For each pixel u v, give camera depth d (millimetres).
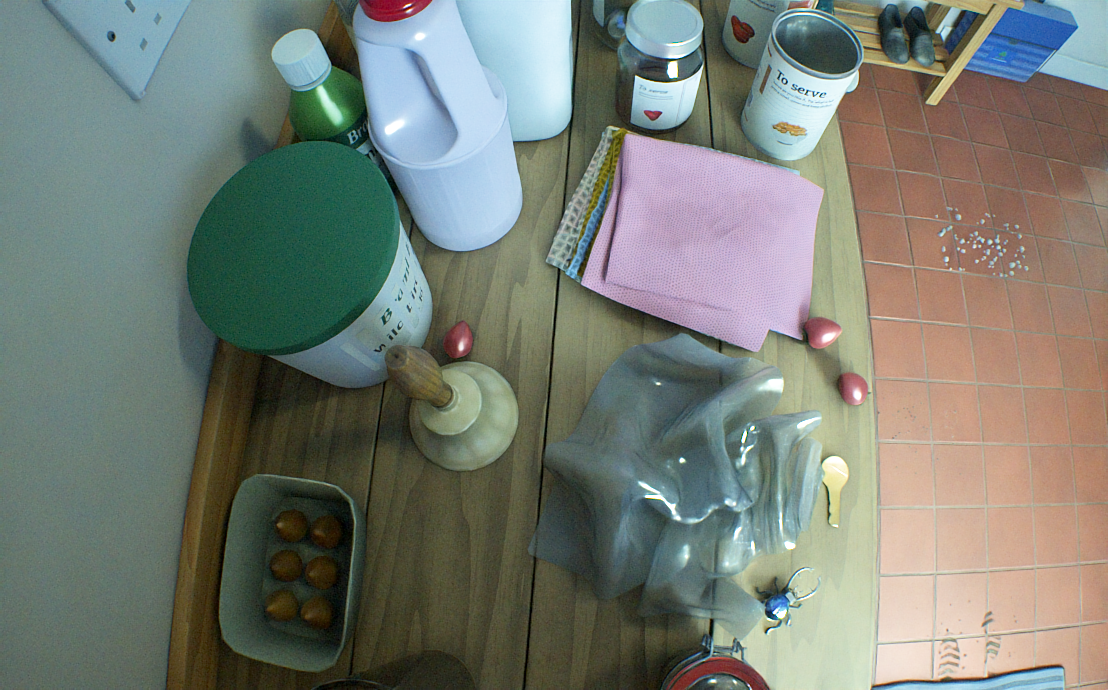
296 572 375
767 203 424
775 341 425
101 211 278
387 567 391
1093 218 1362
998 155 1440
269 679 368
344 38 525
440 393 328
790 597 360
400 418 424
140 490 323
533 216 468
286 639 366
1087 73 1476
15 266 223
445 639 374
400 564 391
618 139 441
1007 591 1088
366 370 391
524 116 453
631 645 367
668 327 433
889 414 1239
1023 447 1186
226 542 357
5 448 220
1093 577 1070
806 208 431
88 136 259
